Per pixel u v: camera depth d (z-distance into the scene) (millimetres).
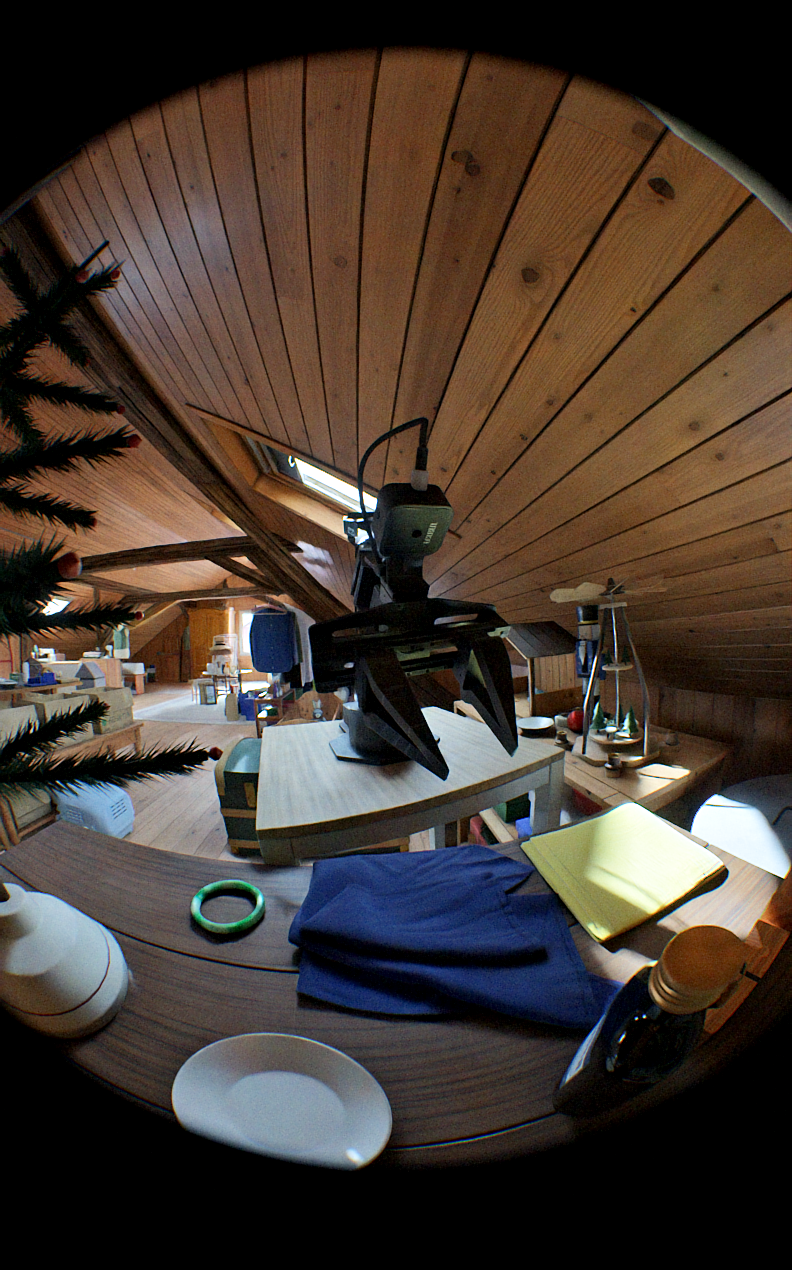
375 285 337
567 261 195
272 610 3574
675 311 173
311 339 501
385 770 467
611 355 284
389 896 219
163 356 701
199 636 7672
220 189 156
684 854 172
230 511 2001
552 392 398
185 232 238
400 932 166
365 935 157
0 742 679
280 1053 51
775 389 148
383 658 182
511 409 477
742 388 187
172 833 1235
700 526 428
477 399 496
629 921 131
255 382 721
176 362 722
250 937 157
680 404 276
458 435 616
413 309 363
